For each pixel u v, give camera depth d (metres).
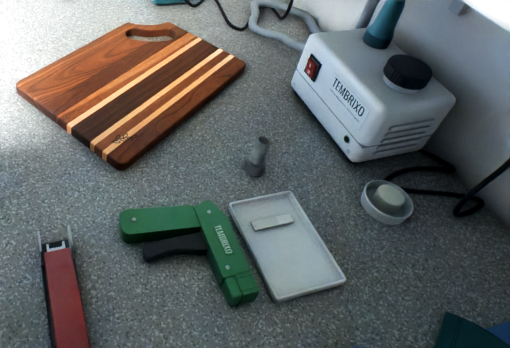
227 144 0.738
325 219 0.645
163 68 0.843
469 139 0.712
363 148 0.690
